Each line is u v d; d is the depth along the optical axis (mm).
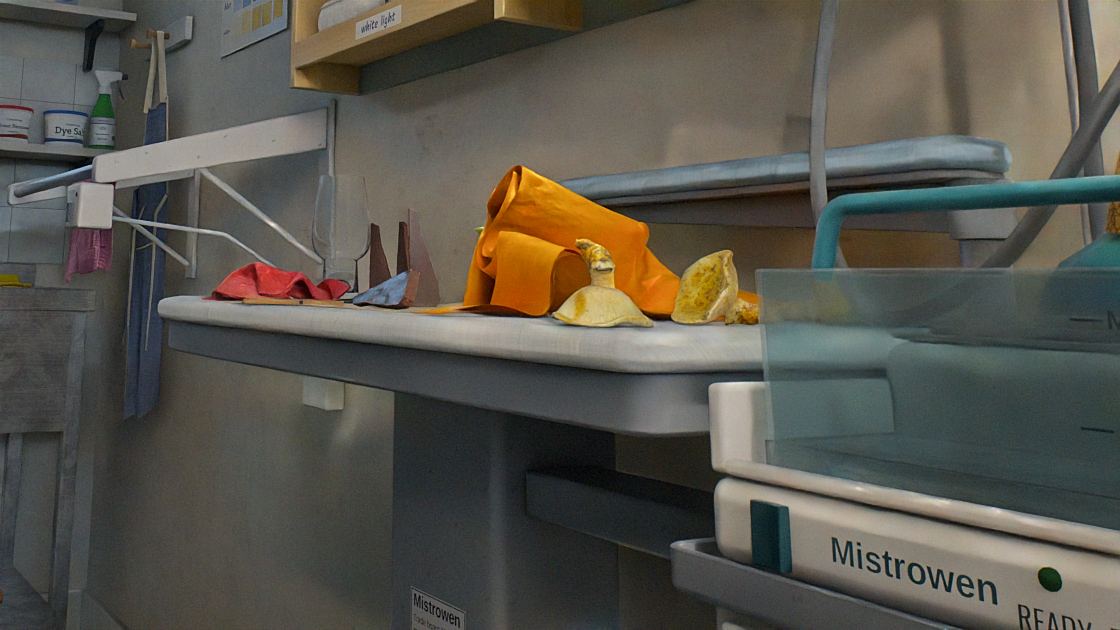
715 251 1150
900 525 476
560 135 1396
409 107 1734
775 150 1096
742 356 646
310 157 2028
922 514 469
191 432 2399
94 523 2943
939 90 948
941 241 932
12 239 2995
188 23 2672
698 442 1142
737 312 765
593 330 648
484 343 733
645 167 1255
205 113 2541
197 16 2663
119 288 2978
